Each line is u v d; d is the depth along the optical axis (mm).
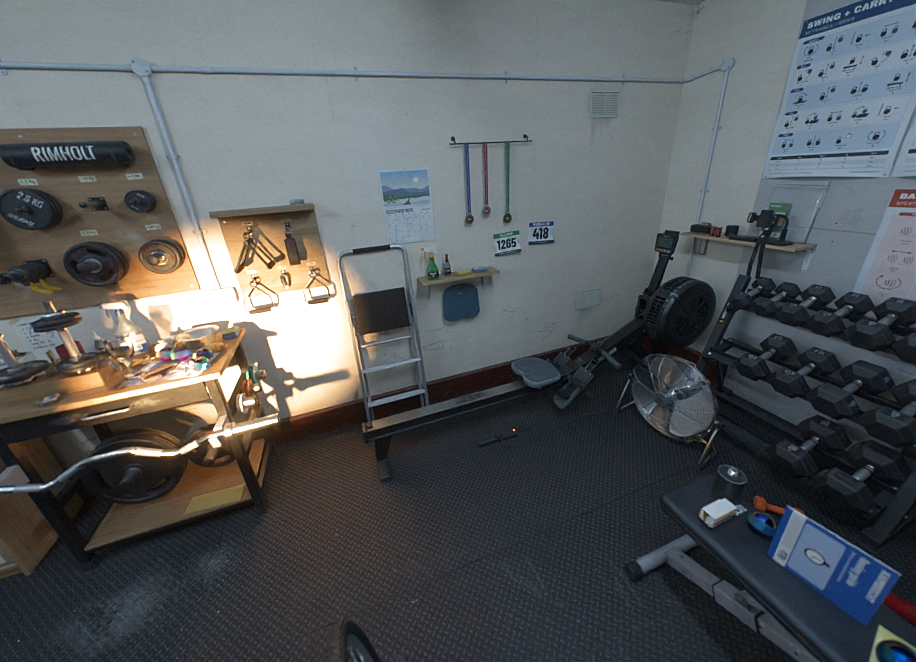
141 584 1481
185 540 1656
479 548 1532
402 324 2153
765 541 1073
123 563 1571
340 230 1921
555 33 1963
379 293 2064
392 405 2396
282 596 1403
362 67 1701
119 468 1577
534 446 2076
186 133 1556
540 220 2341
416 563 1489
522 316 2564
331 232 1909
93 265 1497
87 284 1542
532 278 2480
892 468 1430
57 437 1785
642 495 1725
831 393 1498
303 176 1771
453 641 1232
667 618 1255
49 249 1515
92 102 1422
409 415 1999
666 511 1229
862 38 1561
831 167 1724
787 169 1887
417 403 2463
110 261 1545
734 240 2057
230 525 1714
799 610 907
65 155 1363
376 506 1762
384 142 1848
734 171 2168
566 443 2082
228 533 1675
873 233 1647
